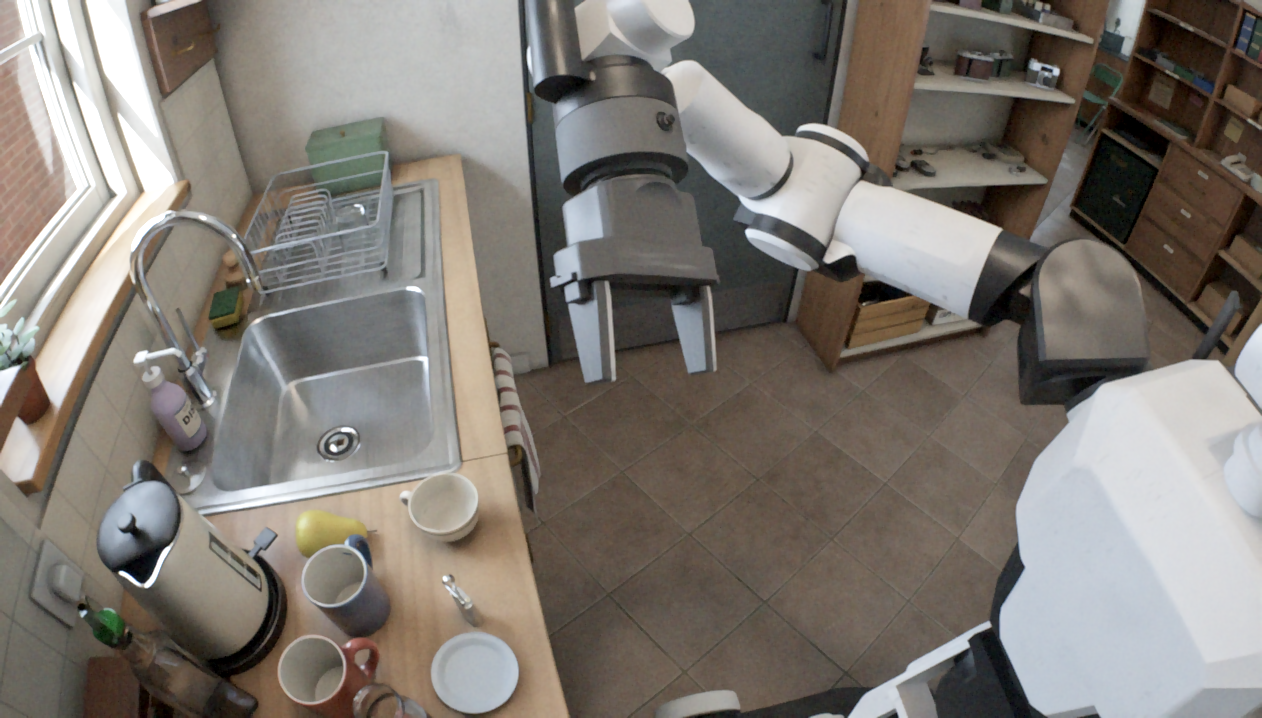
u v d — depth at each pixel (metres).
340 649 0.534
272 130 1.378
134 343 0.794
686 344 0.434
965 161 1.942
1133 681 0.279
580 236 0.382
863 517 1.803
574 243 0.362
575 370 2.257
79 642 0.488
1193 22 2.259
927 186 1.780
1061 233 3.244
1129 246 2.983
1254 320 1.386
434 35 1.364
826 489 1.883
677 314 0.439
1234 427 0.298
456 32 1.377
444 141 1.575
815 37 1.656
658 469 1.937
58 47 0.675
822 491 1.878
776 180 0.536
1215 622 0.228
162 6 0.803
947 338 2.436
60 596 0.471
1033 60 1.655
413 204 1.384
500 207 1.771
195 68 1.038
